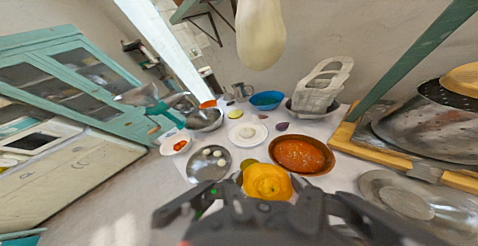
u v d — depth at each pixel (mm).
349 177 268
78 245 1041
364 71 348
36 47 846
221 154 422
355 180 260
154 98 496
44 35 836
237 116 582
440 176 202
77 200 1488
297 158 290
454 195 191
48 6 981
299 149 307
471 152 179
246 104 678
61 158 1154
